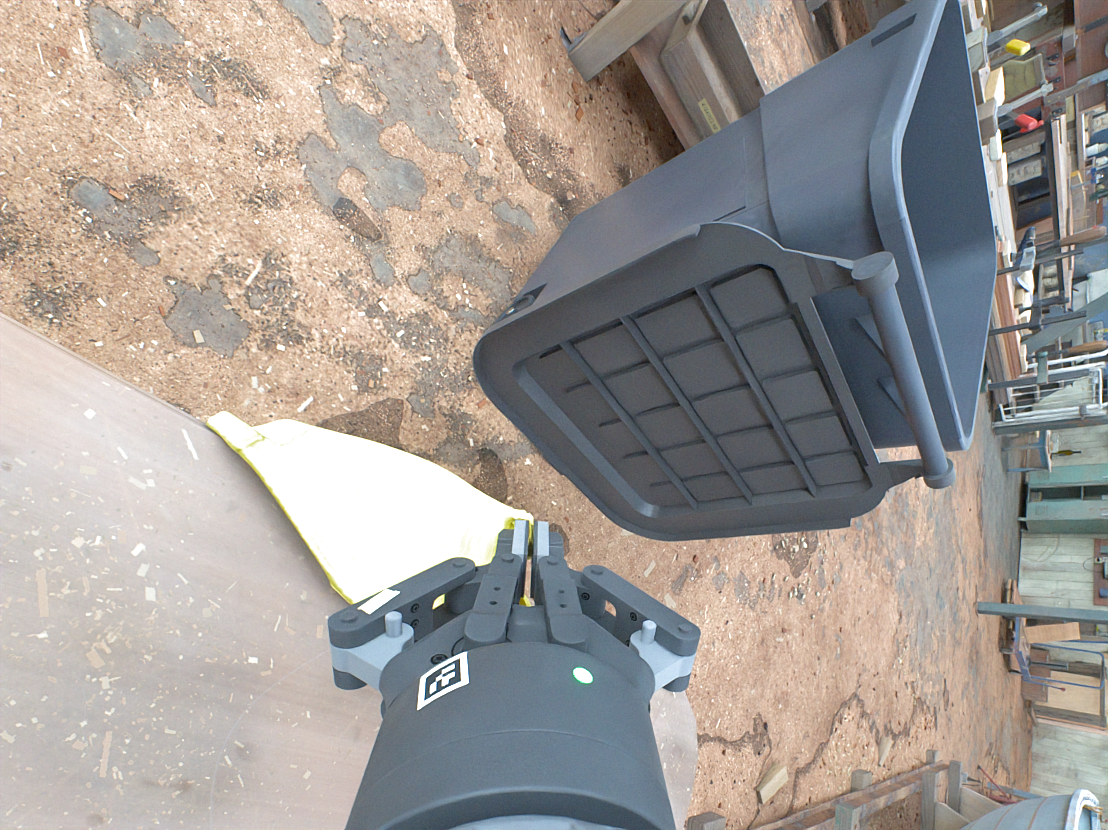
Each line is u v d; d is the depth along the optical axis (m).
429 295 1.114
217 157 0.851
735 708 2.015
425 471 0.313
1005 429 6.249
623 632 0.211
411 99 1.086
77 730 0.208
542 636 0.181
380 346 1.040
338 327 0.983
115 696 0.216
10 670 0.196
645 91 1.615
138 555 0.221
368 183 1.023
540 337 0.915
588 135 1.431
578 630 0.173
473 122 1.191
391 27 1.056
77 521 0.208
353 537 0.276
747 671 2.082
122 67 0.769
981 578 5.775
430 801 0.098
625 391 0.986
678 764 0.496
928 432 0.785
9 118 0.690
